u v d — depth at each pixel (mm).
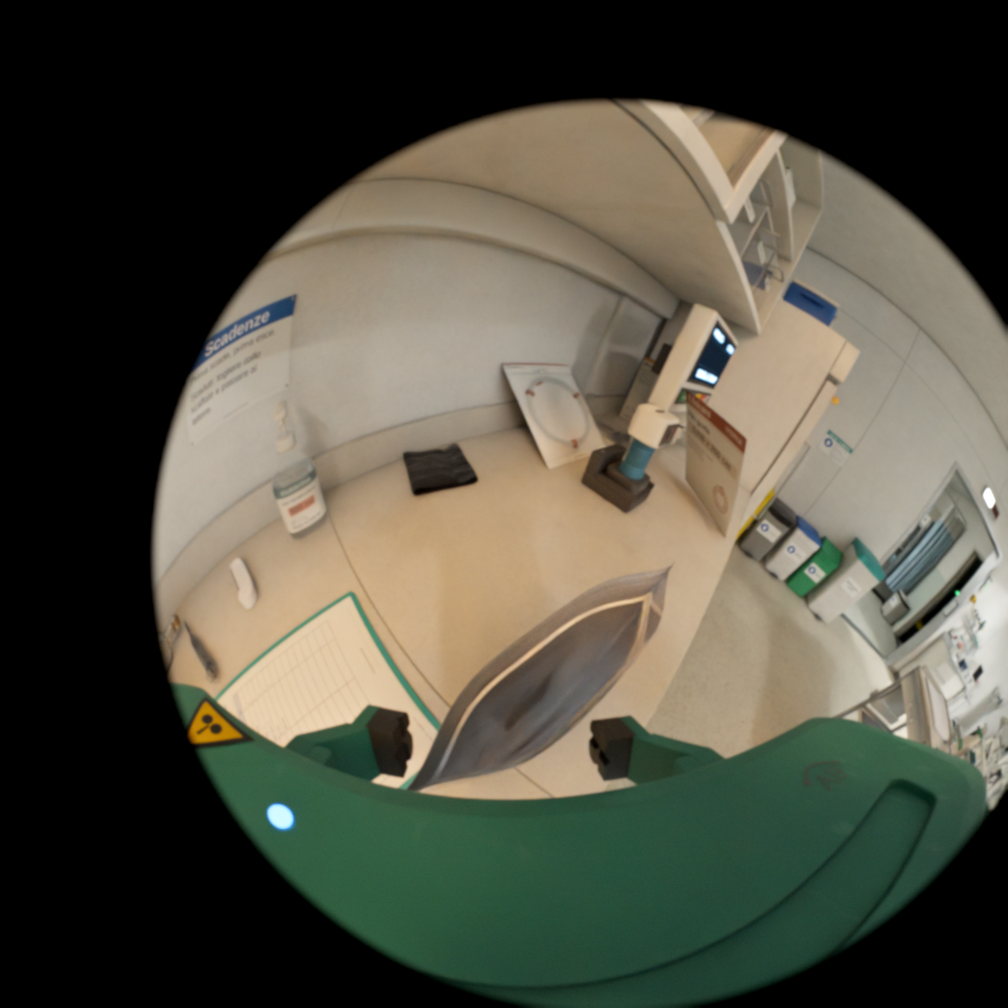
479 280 305
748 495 938
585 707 101
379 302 201
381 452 386
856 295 1002
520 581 367
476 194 118
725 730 1231
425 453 450
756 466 918
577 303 519
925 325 636
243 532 170
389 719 58
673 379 529
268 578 186
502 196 145
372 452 368
